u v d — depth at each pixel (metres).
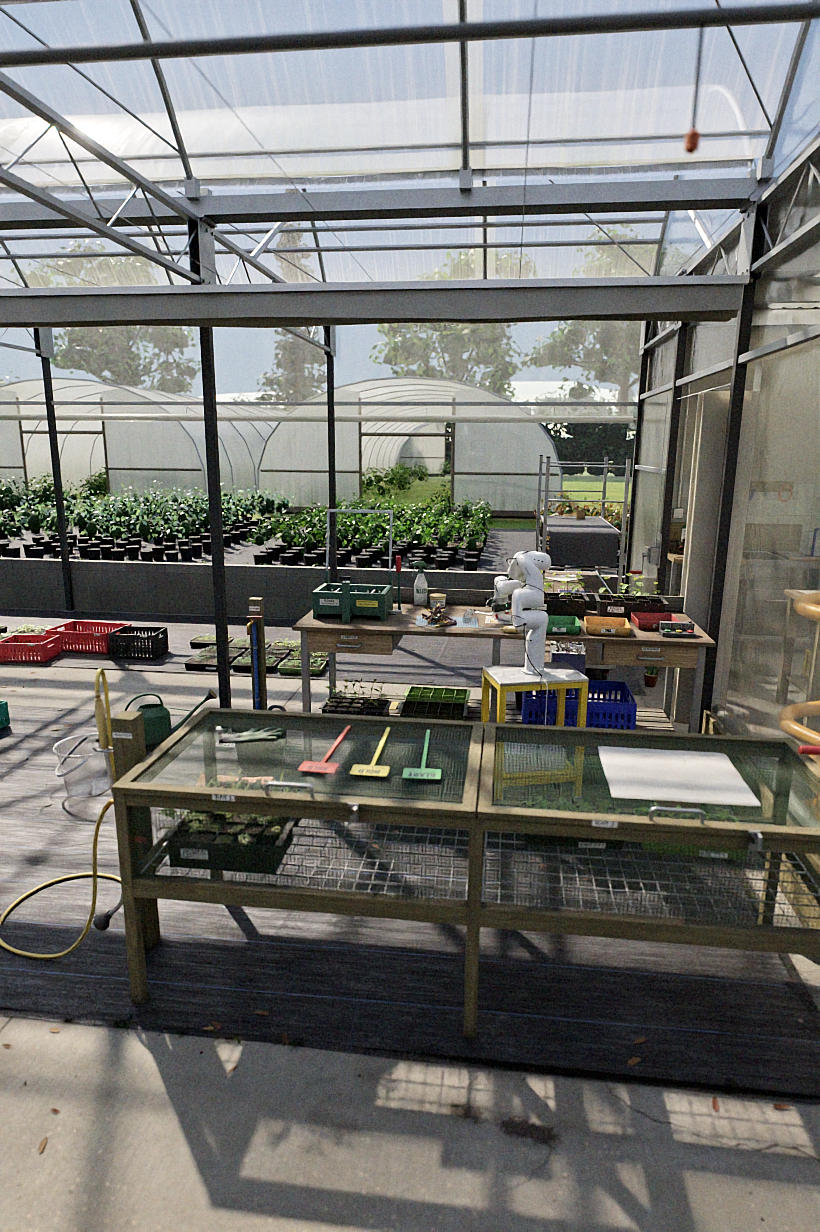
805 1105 2.102
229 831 2.293
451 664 6.323
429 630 3.937
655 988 2.550
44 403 7.718
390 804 2.184
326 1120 2.042
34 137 4.817
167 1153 1.943
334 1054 2.264
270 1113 2.062
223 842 2.305
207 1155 1.939
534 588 3.618
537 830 2.142
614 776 2.398
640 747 2.751
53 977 2.579
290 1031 2.351
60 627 6.780
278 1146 1.965
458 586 7.672
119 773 2.572
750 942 2.136
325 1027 2.368
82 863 3.279
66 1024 2.372
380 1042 2.310
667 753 2.574
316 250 6.659
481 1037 2.332
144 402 7.582
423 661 6.404
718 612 4.280
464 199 3.914
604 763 2.497
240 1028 2.361
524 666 3.798
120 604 8.197
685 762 2.509
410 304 3.817
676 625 3.883
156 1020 2.390
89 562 8.131
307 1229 1.758
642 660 3.824
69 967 2.628
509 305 3.758
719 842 2.080
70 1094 2.117
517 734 2.753
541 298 3.731
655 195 3.796
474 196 3.908
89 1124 2.024
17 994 2.497
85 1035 2.328
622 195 3.816
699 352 6.843
